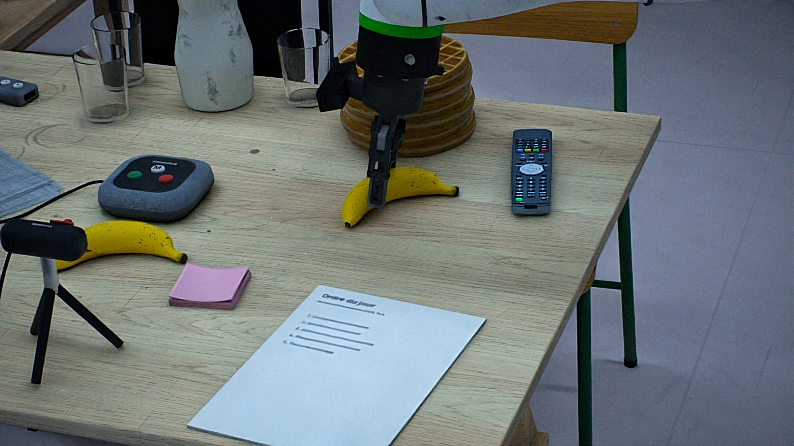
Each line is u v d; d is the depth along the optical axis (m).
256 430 1.831
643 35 4.509
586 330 2.719
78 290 2.103
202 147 2.416
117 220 2.248
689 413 3.085
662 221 3.675
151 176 2.266
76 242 1.879
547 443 2.635
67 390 1.920
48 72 2.661
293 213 2.240
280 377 1.914
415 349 1.948
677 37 4.487
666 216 3.693
